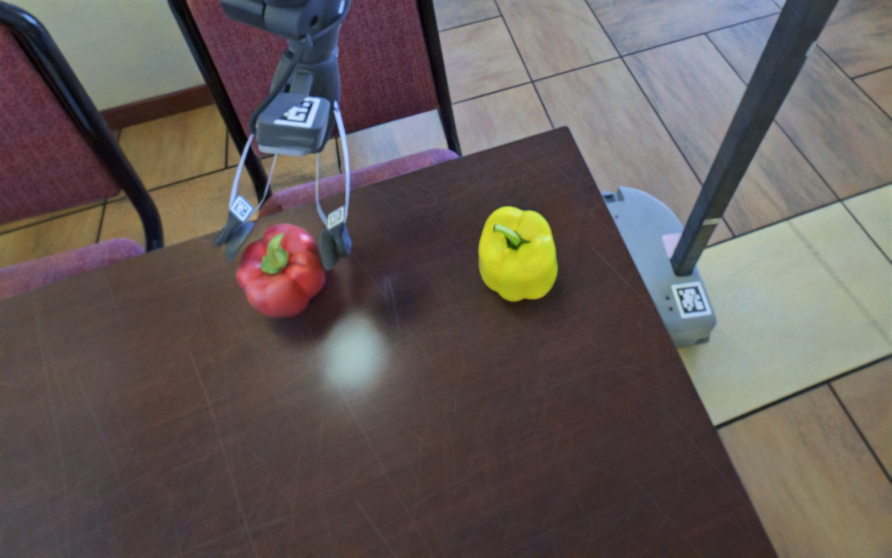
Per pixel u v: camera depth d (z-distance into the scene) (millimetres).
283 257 580
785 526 1037
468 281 632
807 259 1354
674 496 501
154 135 1677
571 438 531
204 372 582
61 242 1460
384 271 643
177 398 568
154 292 639
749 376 1193
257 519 503
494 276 573
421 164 1047
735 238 1396
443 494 507
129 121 1689
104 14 1440
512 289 571
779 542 1024
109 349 602
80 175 933
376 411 551
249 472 525
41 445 549
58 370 591
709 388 1180
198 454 536
